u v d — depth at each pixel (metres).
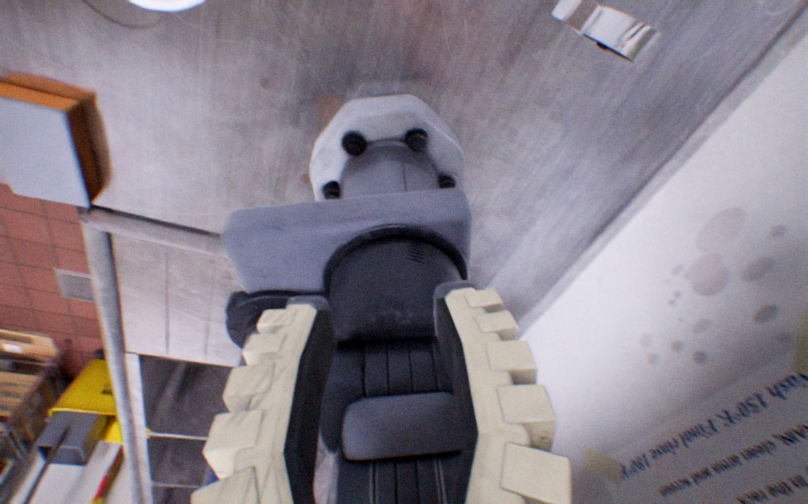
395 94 0.386
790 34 0.277
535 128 0.419
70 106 0.360
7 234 1.544
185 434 0.857
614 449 0.344
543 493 0.069
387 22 0.344
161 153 0.413
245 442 0.083
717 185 0.314
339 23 0.342
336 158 0.378
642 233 0.370
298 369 0.101
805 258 0.250
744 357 0.268
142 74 0.360
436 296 0.123
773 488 0.232
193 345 0.648
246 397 0.094
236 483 0.076
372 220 0.264
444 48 0.361
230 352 0.667
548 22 0.352
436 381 0.206
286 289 0.297
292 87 0.376
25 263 1.646
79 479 1.953
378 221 0.264
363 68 0.368
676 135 0.336
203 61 0.356
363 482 0.176
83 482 1.951
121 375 0.671
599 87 0.394
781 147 0.278
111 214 0.463
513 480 0.072
